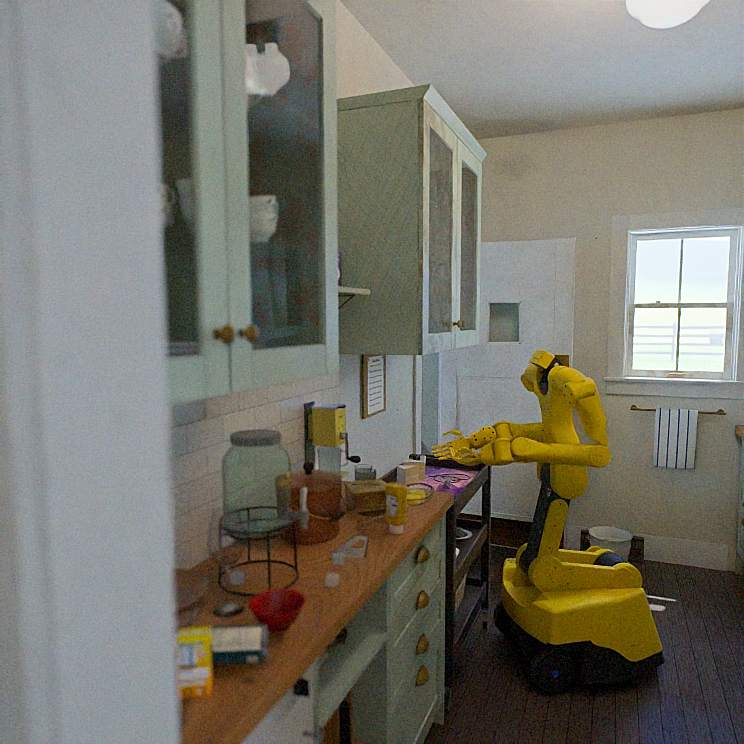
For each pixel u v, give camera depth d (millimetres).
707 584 3477
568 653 2478
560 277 3725
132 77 497
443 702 2285
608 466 3884
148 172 518
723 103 3354
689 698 2441
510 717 2329
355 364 2501
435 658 2187
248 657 1098
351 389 2472
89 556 473
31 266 420
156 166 534
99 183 470
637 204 3684
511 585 2755
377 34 2521
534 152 3890
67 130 441
